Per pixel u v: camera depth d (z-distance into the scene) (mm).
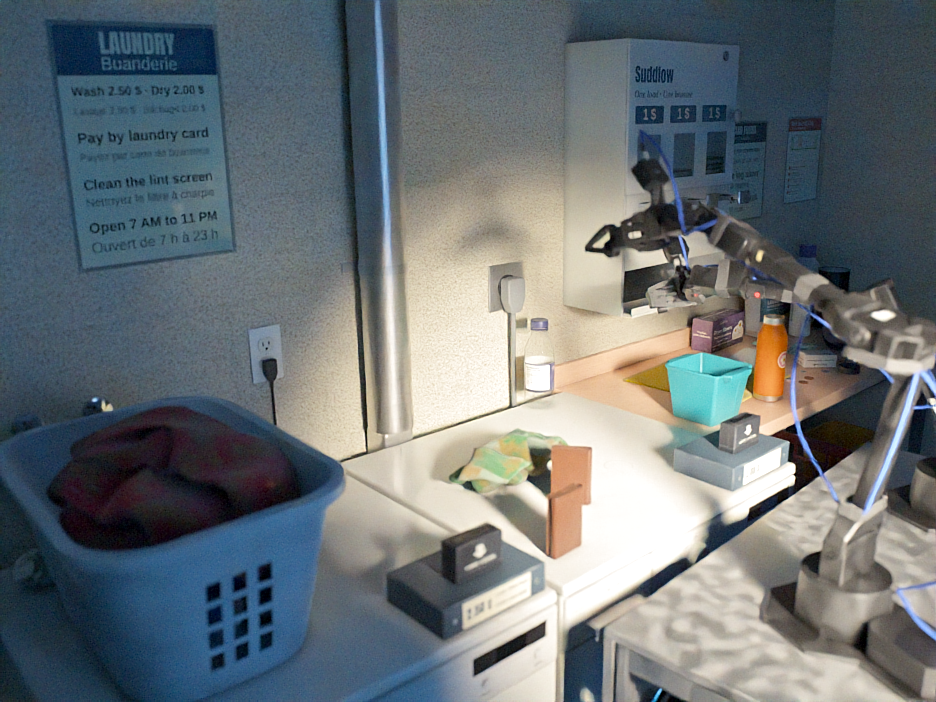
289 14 1617
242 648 1167
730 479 1611
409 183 1879
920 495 1501
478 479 1604
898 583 1302
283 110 1649
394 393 1836
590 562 1381
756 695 1063
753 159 2729
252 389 1727
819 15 2827
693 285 1679
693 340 2620
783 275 1163
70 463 1119
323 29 1669
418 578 1250
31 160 1377
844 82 2912
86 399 1513
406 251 1796
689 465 1680
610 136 2043
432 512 1564
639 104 2010
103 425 1361
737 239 1187
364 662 1140
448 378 2066
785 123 2817
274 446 1210
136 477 1066
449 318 2031
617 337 2458
